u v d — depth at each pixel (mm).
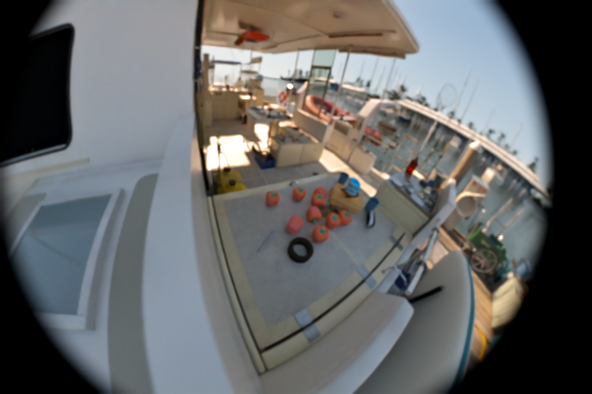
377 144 3858
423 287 753
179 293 113
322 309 476
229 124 3993
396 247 760
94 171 490
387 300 340
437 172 1066
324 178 1308
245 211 873
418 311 550
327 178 1316
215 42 2950
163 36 518
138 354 118
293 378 190
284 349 339
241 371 109
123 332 139
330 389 119
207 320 99
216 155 2552
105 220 309
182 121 513
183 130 442
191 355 68
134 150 610
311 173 2561
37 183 269
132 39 439
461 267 511
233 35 2246
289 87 4242
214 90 3658
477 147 1199
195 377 53
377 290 551
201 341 82
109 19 321
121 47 424
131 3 348
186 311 100
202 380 53
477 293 679
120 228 339
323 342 337
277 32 1946
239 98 4120
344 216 834
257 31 2003
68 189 350
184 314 97
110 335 118
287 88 4332
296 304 490
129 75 498
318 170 2685
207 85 3064
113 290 199
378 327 231
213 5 1066
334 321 431
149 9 417
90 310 125
